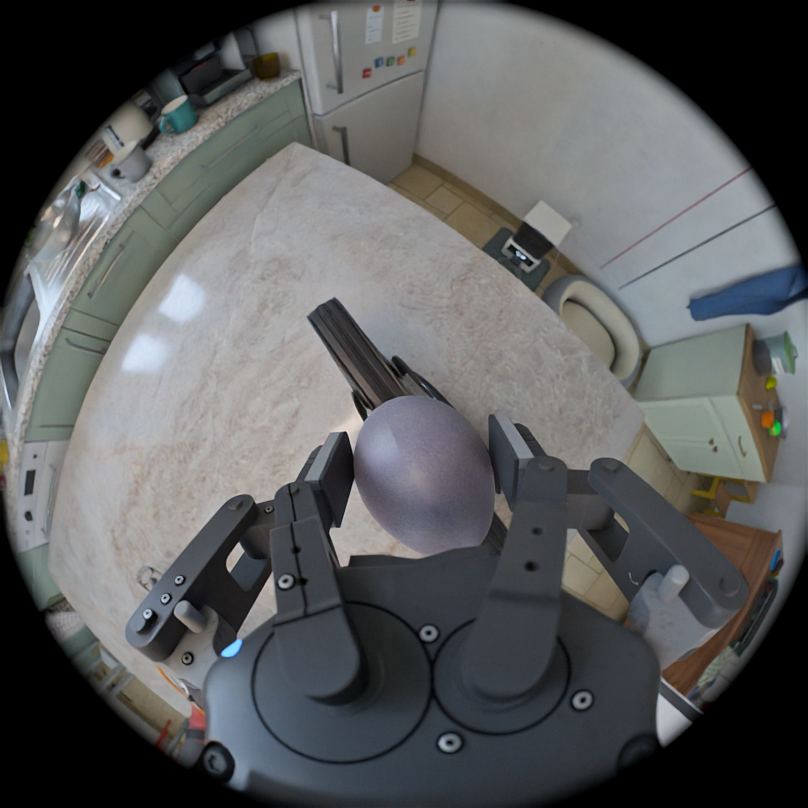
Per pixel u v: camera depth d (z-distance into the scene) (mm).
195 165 484
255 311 577
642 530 51
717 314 816
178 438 552
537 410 627
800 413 588
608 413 647
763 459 670
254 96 413
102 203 367
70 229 302
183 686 271
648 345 1389
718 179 396
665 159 512
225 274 570
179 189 503
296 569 50
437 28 467
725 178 367
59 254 349
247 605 67
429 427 107
